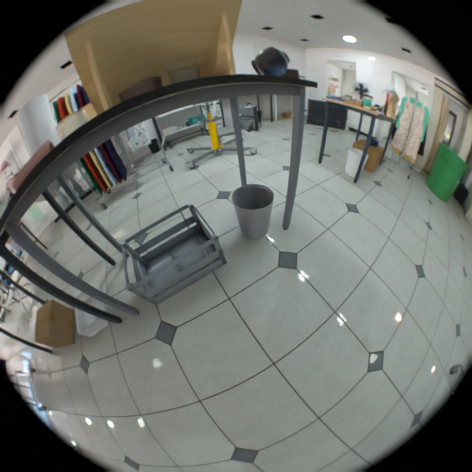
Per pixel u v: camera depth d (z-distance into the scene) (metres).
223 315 0.711
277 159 1.681
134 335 0.653
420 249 0.687
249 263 0.882
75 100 0.584
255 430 0.315
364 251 0.805
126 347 0.603
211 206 1.247
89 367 0.468
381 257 0.750
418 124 0.706
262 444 0.250
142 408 0.370
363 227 0.922
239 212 0.818
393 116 0.832
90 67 0.098
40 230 1.820
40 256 0.235
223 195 1.322
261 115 3.165
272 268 0.843
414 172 1.458
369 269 0.726
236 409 0.403
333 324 0.593
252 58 2.105
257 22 0.969
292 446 0.212
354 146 1.393
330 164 1.539
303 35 1.264
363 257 0.782
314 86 0.343
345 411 0.279
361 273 0.723
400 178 1.319
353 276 0.724
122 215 1.391
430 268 0.565
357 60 1.333
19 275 0.664
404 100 0.686
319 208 1.092
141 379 0.489
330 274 0.762
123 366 0.524
